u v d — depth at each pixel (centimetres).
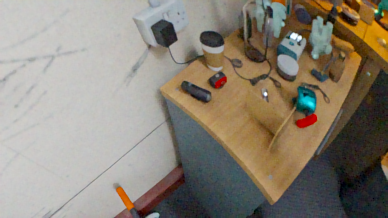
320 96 17.8
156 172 97.3
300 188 66.4
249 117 32.0
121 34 37.2
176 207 115.1
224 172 46.9
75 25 32.9
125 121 61.9
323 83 16.2
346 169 40.0
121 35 37.5
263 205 82.1
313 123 18.4
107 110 55.8
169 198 118.8
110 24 34.4
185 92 42.7
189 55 46.7
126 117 60.7
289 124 25.1
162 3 29.4
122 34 37.3
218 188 60.0
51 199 79.2
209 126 38.1
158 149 82.0
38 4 26.9
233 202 52.7
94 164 73.2
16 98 42.9
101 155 70.8
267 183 28.3
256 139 30.7
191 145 59.4
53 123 52.7
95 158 70.8
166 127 72.0
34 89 42.8
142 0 30.0
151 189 108.2
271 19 18.5
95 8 30.4
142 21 32.1
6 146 52.5
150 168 91.7
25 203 74.6
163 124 69.7
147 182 101.5
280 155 26.7
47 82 42.5
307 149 21.9
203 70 40.2
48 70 40.1
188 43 42.8
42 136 54.7
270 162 28.2
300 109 21.3
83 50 38.6
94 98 50.9
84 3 28.9
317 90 18.2
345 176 40.8
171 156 91.3
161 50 43.4
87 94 49.1
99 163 73.8
